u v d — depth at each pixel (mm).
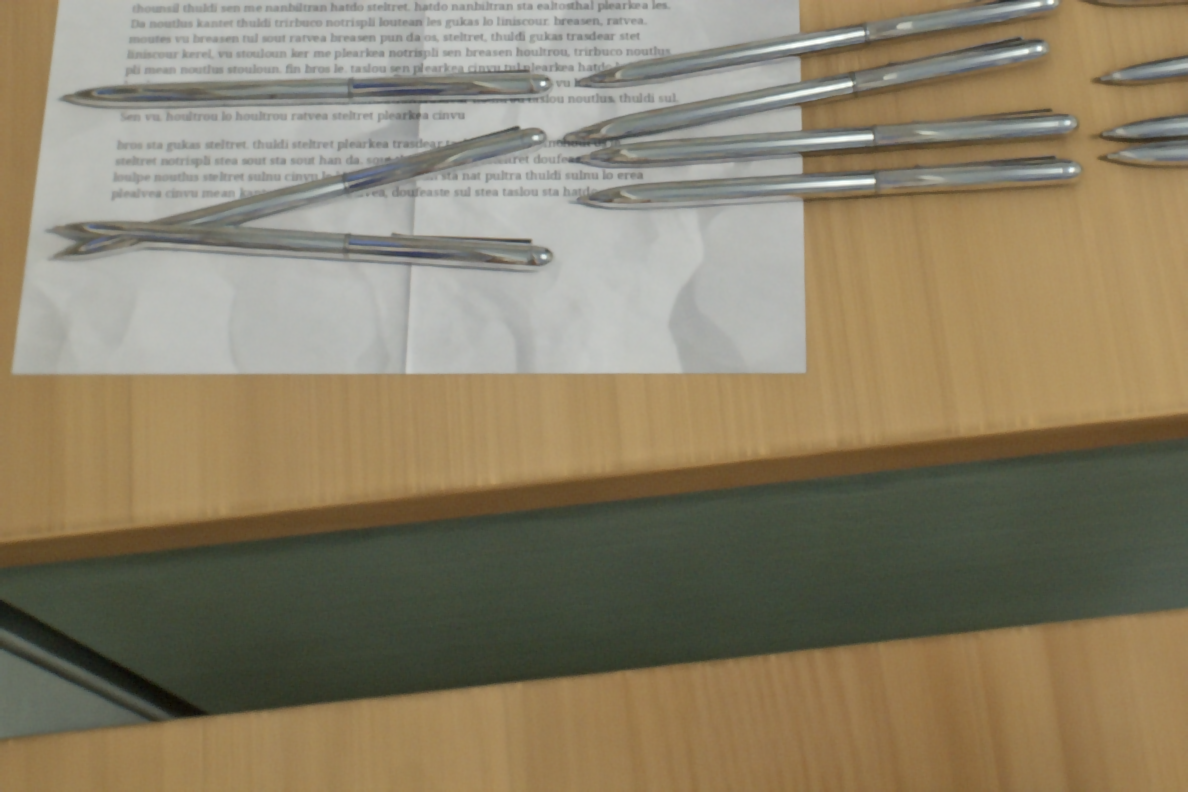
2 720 769
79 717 862
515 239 603
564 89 624
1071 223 603
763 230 605
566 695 616
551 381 590
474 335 596
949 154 612
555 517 679
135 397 592
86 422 590
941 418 583
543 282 601
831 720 610
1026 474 692
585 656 940
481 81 617
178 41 634
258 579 719
